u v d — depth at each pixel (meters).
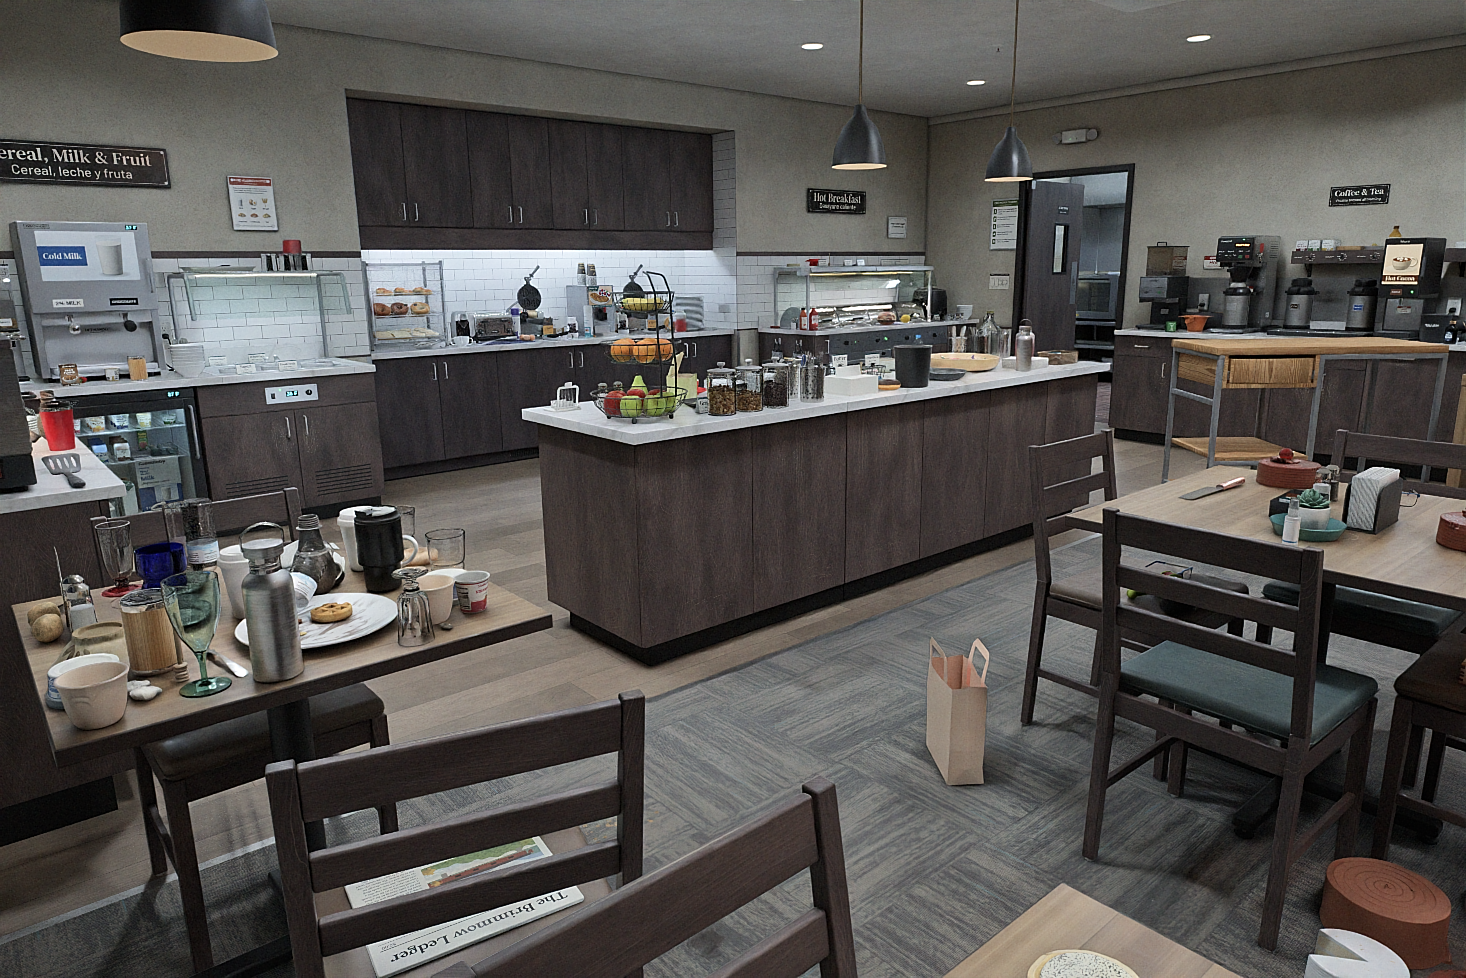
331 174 5.628
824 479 3.665
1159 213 7.523
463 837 1.122
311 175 5.557
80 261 4.540
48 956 1.942
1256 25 5.652
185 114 5.098
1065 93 7.844
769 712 2.964
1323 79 6.531
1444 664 2.139
